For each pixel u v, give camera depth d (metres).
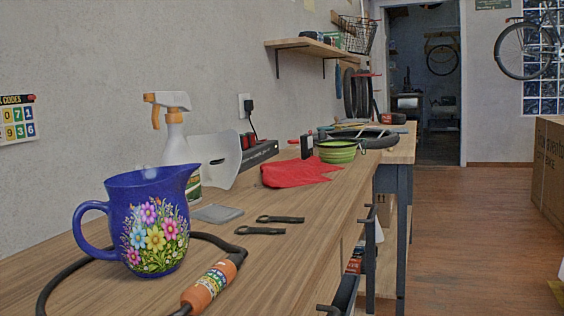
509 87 4.174
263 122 1.438
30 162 0.554
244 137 1.039
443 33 7.376
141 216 0.398
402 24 7.705
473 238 2.481
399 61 7.871
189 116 0.977
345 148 0.985
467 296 1.807
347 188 0.764
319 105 2.223
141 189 0.395
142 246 0.401
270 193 0.763
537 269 1.974
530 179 3.755
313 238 0.524
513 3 3.986
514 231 2.521
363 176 0.852
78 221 0.407
